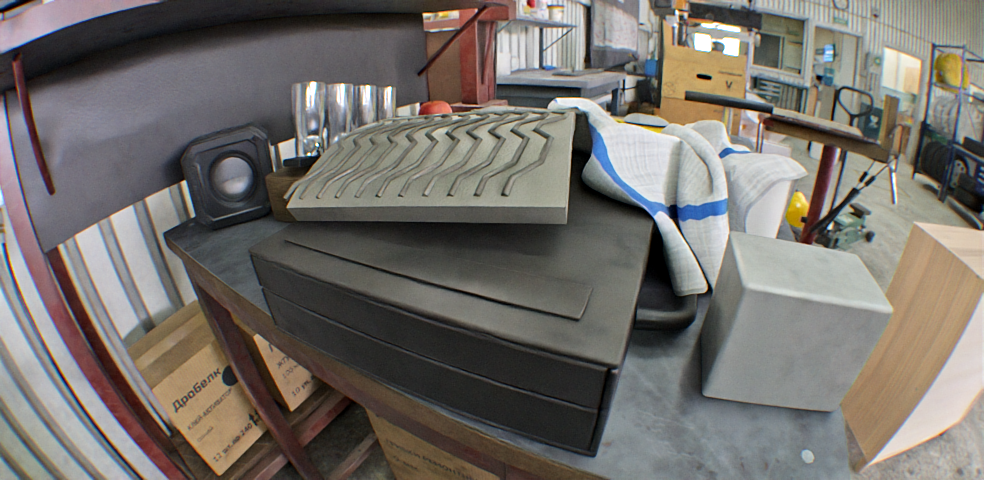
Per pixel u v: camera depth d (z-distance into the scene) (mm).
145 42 326
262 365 728
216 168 359
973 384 526
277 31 523
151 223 640
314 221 240
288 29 540
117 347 575
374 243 209
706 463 151
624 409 186
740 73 1788
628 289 171
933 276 560
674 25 2375
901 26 3794
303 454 653
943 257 527
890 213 2484
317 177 229
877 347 749
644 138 270
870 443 683
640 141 269
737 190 300
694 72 1914
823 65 6795
